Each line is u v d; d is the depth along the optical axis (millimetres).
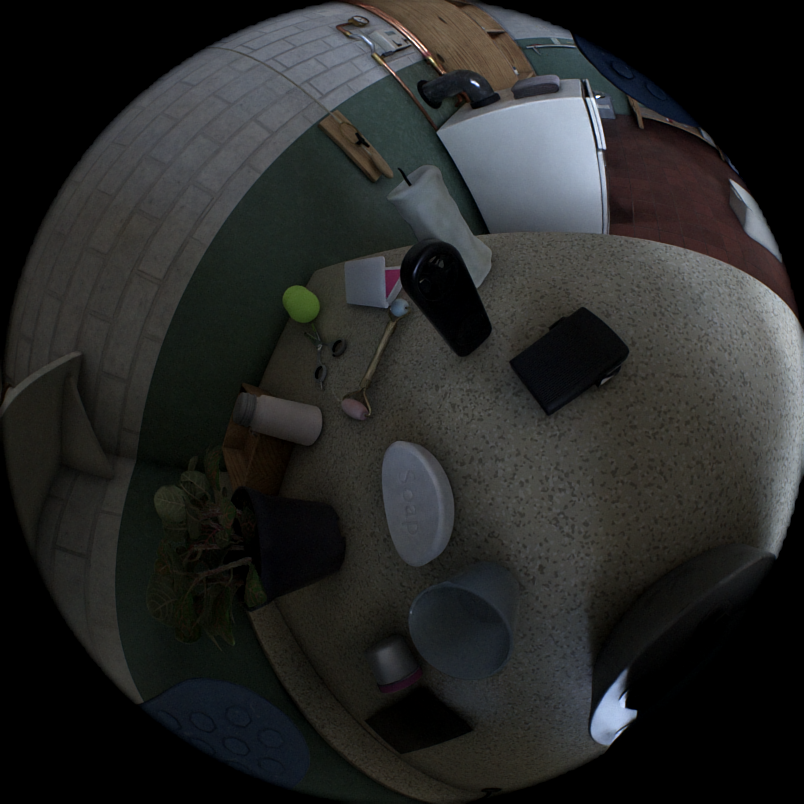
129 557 168
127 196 160
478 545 144
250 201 360
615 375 117
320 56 200
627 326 119
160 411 371
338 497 241
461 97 552
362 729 115
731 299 61
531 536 126
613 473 107
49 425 107
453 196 769
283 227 438
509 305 182
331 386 309
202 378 428
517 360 151
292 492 301
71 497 134
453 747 70
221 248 364
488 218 888
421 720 96
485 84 352
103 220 142
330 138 393
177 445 416
